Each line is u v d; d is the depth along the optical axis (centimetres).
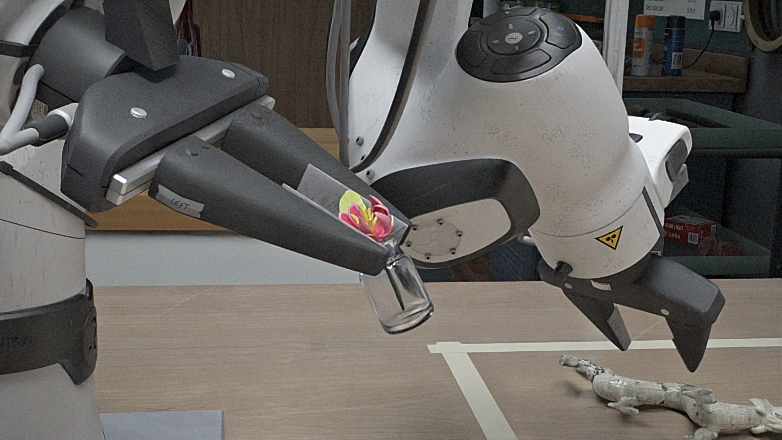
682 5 402.5
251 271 152.4
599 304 80.7
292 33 659.6
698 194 364.8
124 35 40.0
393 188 63.3
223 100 42.6
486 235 64.7
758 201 350.1
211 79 43.6
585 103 60.7
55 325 62.2
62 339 62.7
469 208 63.0
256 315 111.5
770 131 268.6
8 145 34.6
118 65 40.1
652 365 100.0
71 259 63.4
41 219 60.8
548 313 115.0
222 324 108.3
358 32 665.1
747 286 127.6
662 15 421.2
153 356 98.7
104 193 35.6
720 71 370.2
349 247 38.6
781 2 334.9
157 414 82.1
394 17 68.6
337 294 119.8
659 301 73.2
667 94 355.3
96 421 67.4
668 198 71.3
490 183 62.2
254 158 43.0
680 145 72.2
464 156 62.6
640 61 353.7
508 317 113.2
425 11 48.8
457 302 118.0
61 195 61.8
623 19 116.6
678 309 72.7
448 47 70.6
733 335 109.3
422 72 68.8
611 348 104.3
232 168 38.5
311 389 91.8
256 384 92.6
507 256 393.7
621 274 72.6
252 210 37.7
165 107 39.2
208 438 78.1
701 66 385.2
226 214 37.7
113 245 149.8
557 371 97.8
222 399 89.1
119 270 150.7
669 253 293.9
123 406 87.1
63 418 63.9
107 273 150.6
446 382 94.3
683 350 78.6
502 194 62.5
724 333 109.9
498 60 60.0
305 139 44.0
